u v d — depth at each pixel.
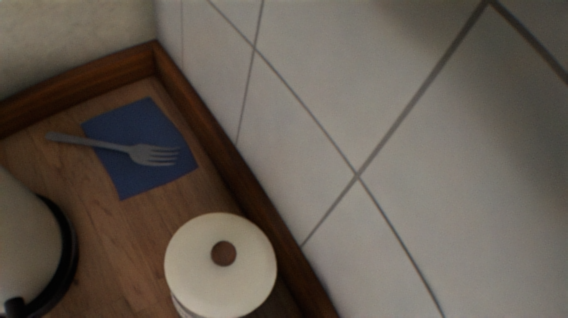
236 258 0.299
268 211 0.399
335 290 0.352
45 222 0.367
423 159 0.176
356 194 0.252
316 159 0.280
